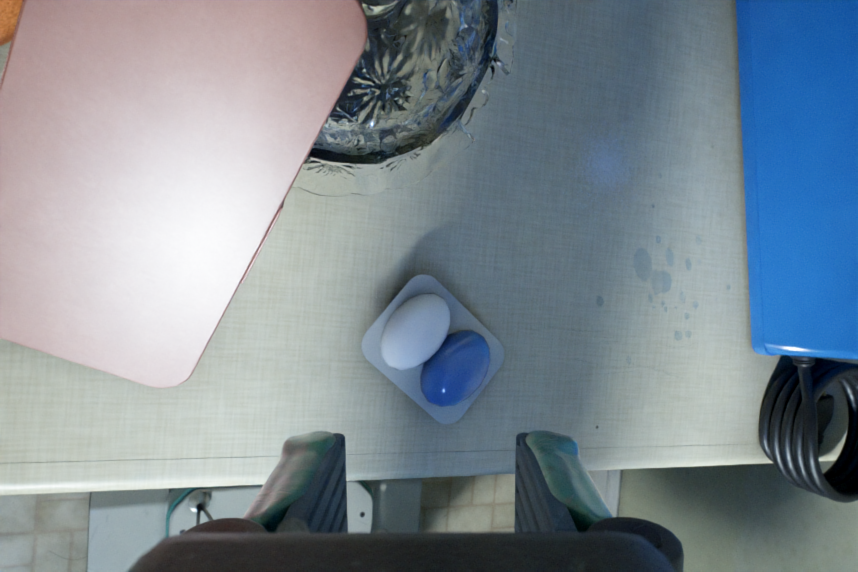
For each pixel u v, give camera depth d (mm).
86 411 232
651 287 327
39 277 201
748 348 355
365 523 1015
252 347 253
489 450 296
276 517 113
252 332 253
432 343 262
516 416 301
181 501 916
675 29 324
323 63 177
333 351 266
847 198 298
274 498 117
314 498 119
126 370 224
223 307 215
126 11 164
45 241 194
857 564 889
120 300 209
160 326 216
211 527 105
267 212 198
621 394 323
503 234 293
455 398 269
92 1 162
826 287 312
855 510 897
